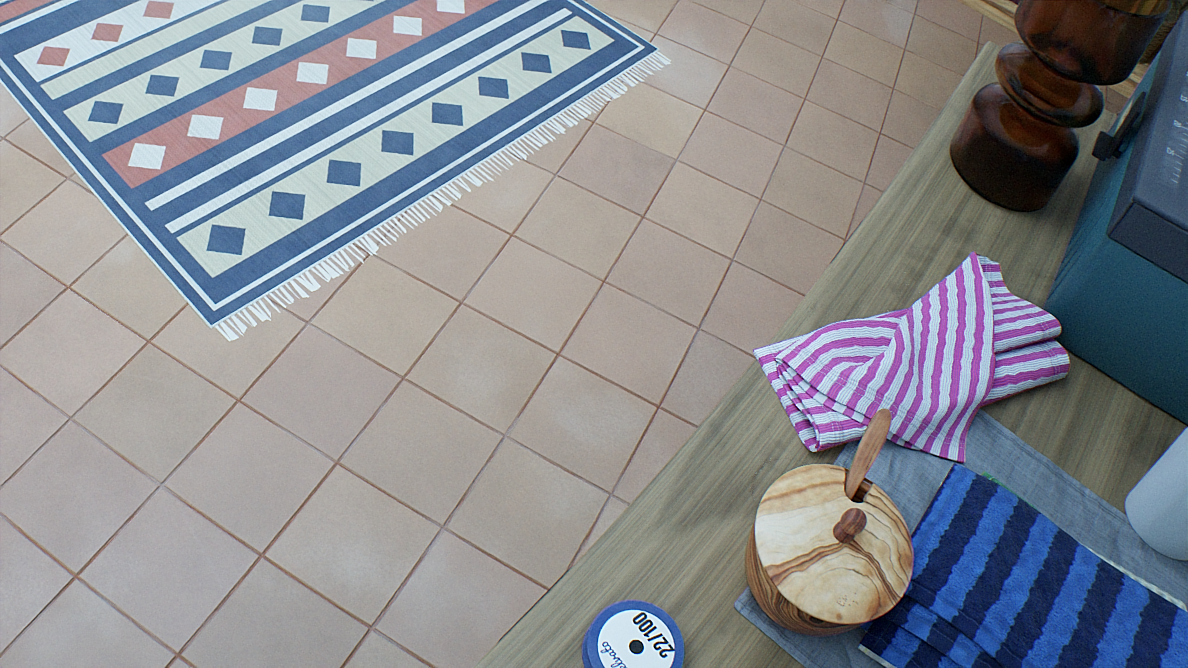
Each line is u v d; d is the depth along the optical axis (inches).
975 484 23.90
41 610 55.45
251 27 95.68
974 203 34.60
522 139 84.67
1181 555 23.42
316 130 85.33
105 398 66.45
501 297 72.56
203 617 55.41
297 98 88.29
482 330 70.46
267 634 54.66
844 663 22.52
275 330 70.63
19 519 59.79
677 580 24.76
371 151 83.48
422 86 89.44
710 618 23.89
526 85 89.57
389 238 76.79
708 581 24.67
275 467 62.76
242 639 54.43
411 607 55.77
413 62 91.88
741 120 86.40
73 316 71.41
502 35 94.86
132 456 63.27
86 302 72.33
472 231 77.24
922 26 97.45
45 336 70.10
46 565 57.58
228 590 56.67
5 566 57.42
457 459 63.01
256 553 58.51
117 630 54.70
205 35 94.81
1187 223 24.59
